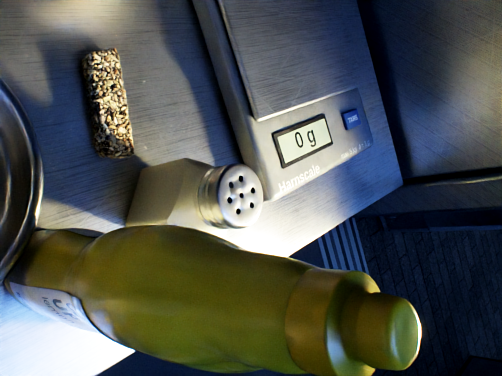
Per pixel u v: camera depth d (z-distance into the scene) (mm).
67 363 277
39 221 278
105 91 306
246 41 376
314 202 466
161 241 156
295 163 409
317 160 432
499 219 1816
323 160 438
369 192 541
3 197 241
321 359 118
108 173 315
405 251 2354
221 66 378
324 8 464
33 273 219
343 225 2002
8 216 237
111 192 314
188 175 282
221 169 265
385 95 619
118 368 1204
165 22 368
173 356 154
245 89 374
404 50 586
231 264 142
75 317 209
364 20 615
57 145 293
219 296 136
